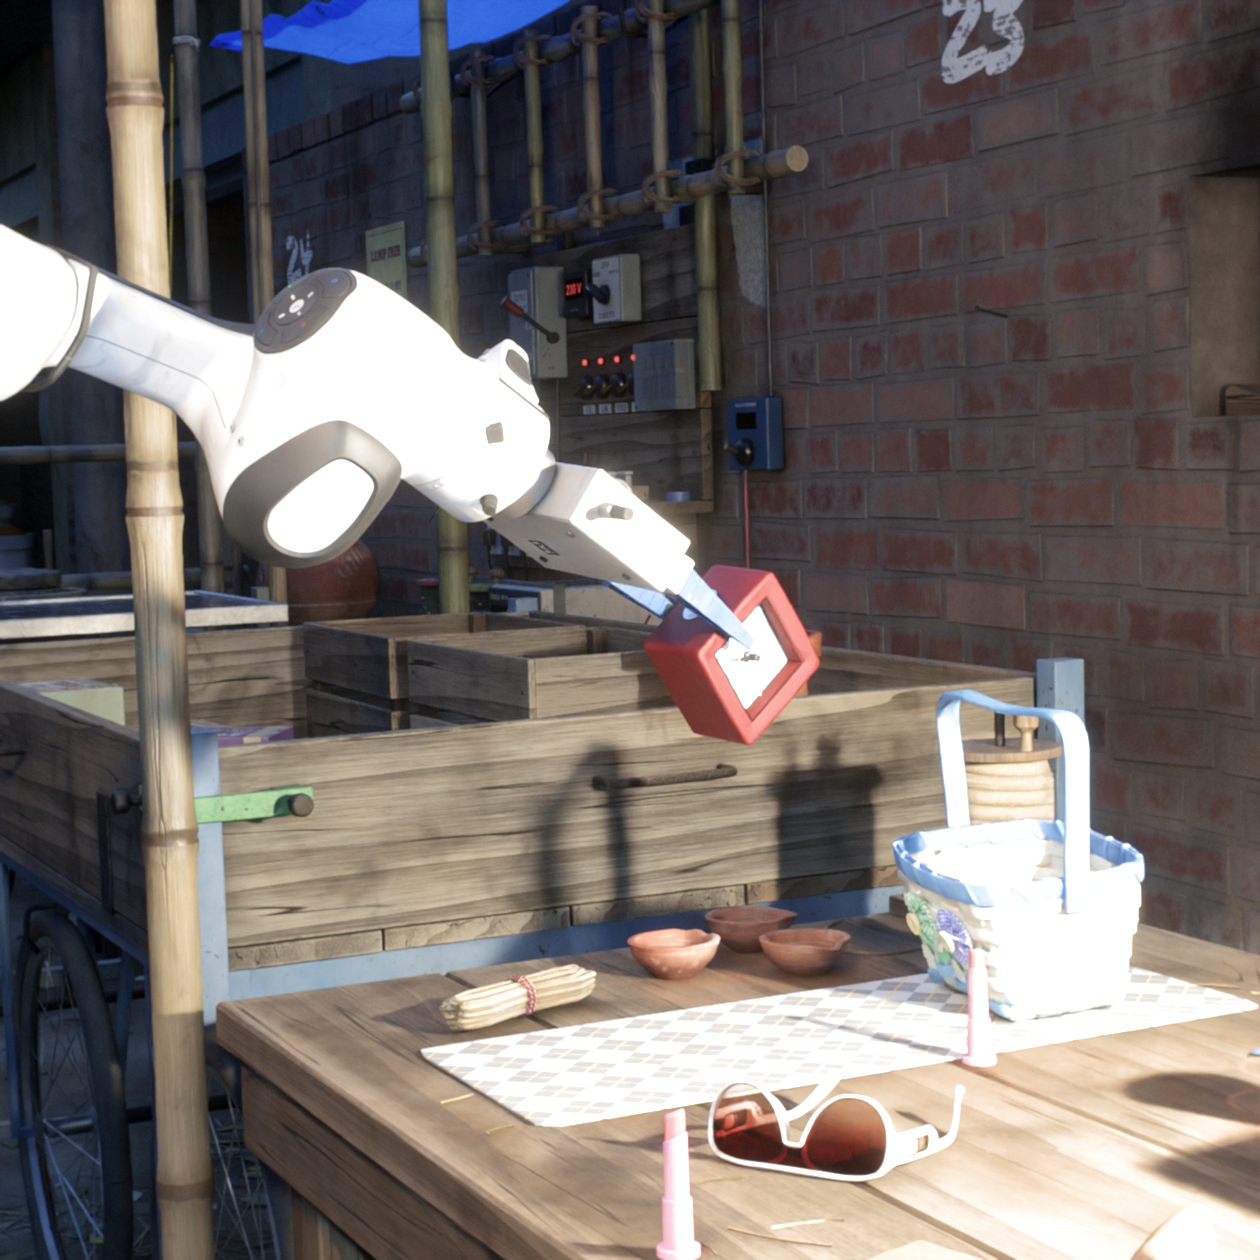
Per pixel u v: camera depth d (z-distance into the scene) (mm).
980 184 3937
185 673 1946
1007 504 3923
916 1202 1361
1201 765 3519
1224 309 3507
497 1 4591
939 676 2794
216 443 1448
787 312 4534
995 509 3955
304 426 1400
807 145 4431
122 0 1889
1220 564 3452
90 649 3561
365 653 3379
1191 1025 1743
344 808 2251
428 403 1409
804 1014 1802
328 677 3544
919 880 1785
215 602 4194
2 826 2916
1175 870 3590
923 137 4078
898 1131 1501
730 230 4715
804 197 4453
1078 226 3703
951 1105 1555
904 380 4184
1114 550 3674
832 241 4372
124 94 1892
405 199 6315
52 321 1334
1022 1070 1635
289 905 2233
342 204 6763
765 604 1626
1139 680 3640
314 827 2239
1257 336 3537
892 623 4270
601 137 5219
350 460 1401
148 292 1462
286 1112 1791
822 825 2487
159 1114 1971
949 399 4058
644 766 2390
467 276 5953
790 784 2467
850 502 4368
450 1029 1800
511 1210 1372
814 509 4487
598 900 2377
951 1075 1628
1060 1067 1639
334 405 1395
